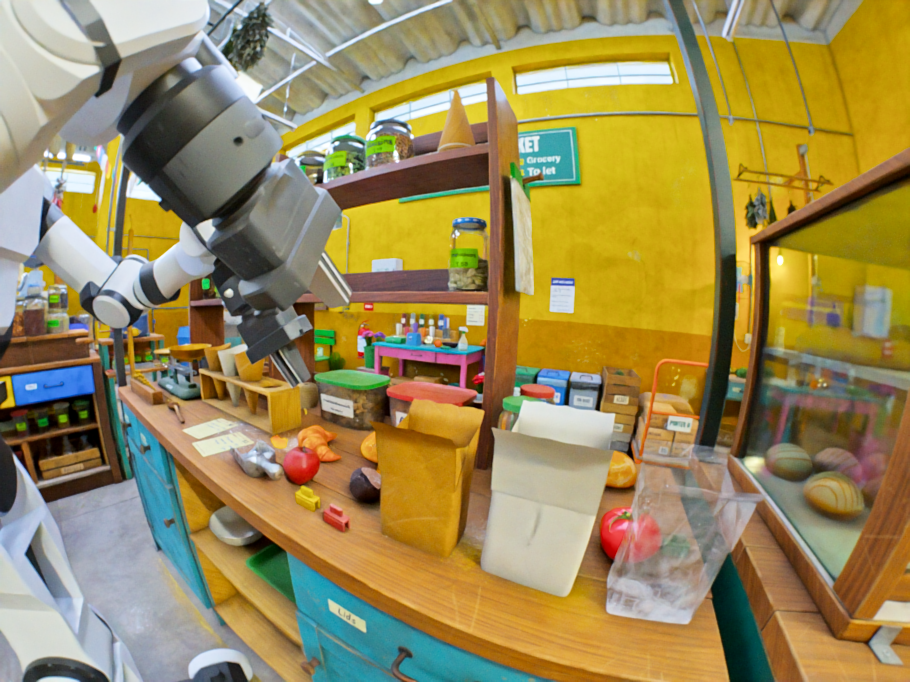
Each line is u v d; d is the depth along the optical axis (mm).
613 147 2466
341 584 362
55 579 264
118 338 1066
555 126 2735
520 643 242
